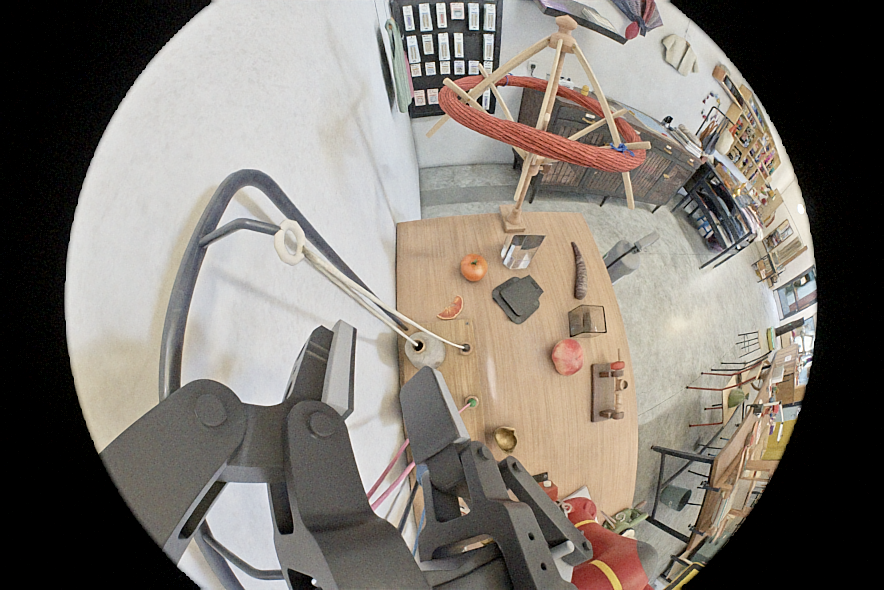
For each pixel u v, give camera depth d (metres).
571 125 0.952
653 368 1.177
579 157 0.207
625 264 0.877
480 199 1.815
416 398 0.081
